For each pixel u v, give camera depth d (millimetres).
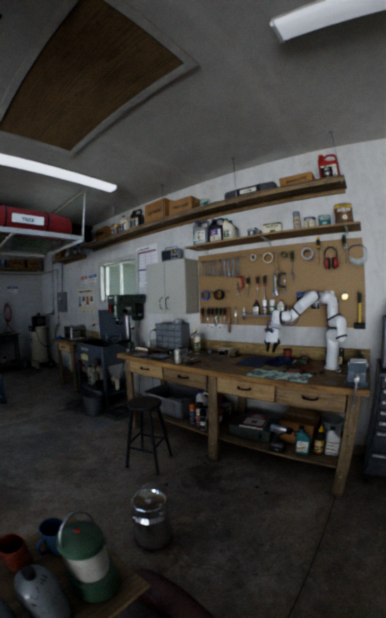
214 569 981
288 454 1726
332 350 1780
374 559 812
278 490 1608
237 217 2547
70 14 664
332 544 1010
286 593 766
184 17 767
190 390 2913
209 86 1282
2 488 1489
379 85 1018
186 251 2988
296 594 748
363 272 1818
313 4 605
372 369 1808
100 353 3327
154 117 1594
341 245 1917
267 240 2303
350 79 1043
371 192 1718
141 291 3510
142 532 1123
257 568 956
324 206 1992
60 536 378
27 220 2344
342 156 1825
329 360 1799
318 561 918
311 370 1813
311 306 2066
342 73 1012
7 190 2415
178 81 1234
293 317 1880
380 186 1662
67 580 419
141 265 3484
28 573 298
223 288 2679
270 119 1595
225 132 1805
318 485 1579
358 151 1728
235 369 2008
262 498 1546
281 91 1276
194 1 675
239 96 1367
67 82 1116
